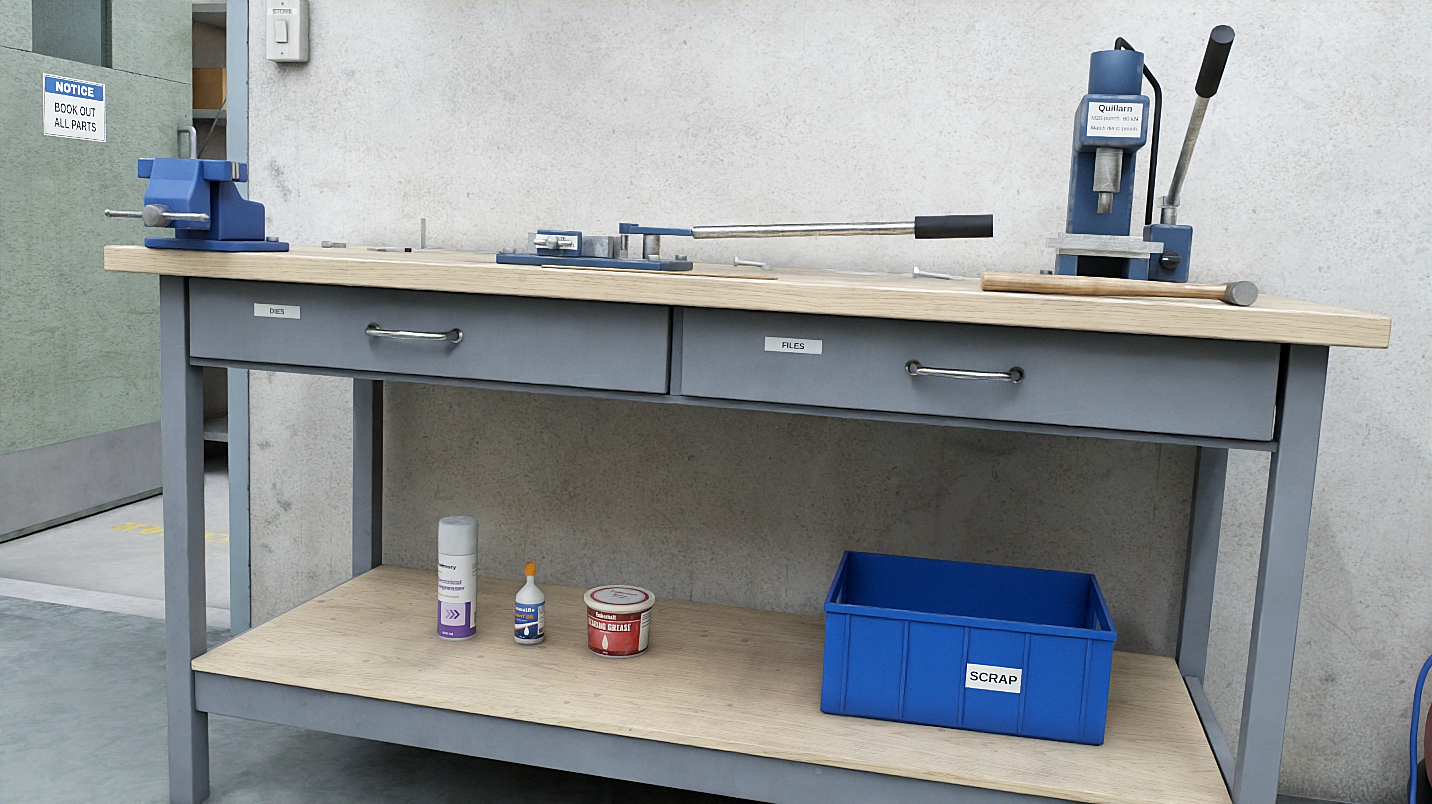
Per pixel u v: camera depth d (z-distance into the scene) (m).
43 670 2.383
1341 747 2.055
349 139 2.364
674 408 2.270
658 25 2.191
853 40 2.111
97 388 3.577
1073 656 1.654
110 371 3.628
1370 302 1.963
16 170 3.202
